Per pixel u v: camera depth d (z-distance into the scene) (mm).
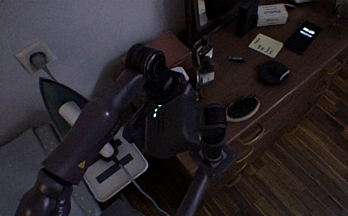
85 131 334
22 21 597
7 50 620
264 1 991
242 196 1467
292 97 916
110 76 921
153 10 838
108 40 806
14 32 602
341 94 1739
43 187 314
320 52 848
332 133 1608
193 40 895
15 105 746
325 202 1411
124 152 730
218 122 294
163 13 875
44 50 673
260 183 1494
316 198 1426
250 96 757
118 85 368
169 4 865
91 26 733
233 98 787
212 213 1435
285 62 838
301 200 1429
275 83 782
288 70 782
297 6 964
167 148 305
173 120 296
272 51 864
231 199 1464
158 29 913
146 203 1489
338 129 1617
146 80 417
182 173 954
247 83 810
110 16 750
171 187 1523
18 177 703
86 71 835
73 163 326
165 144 302
